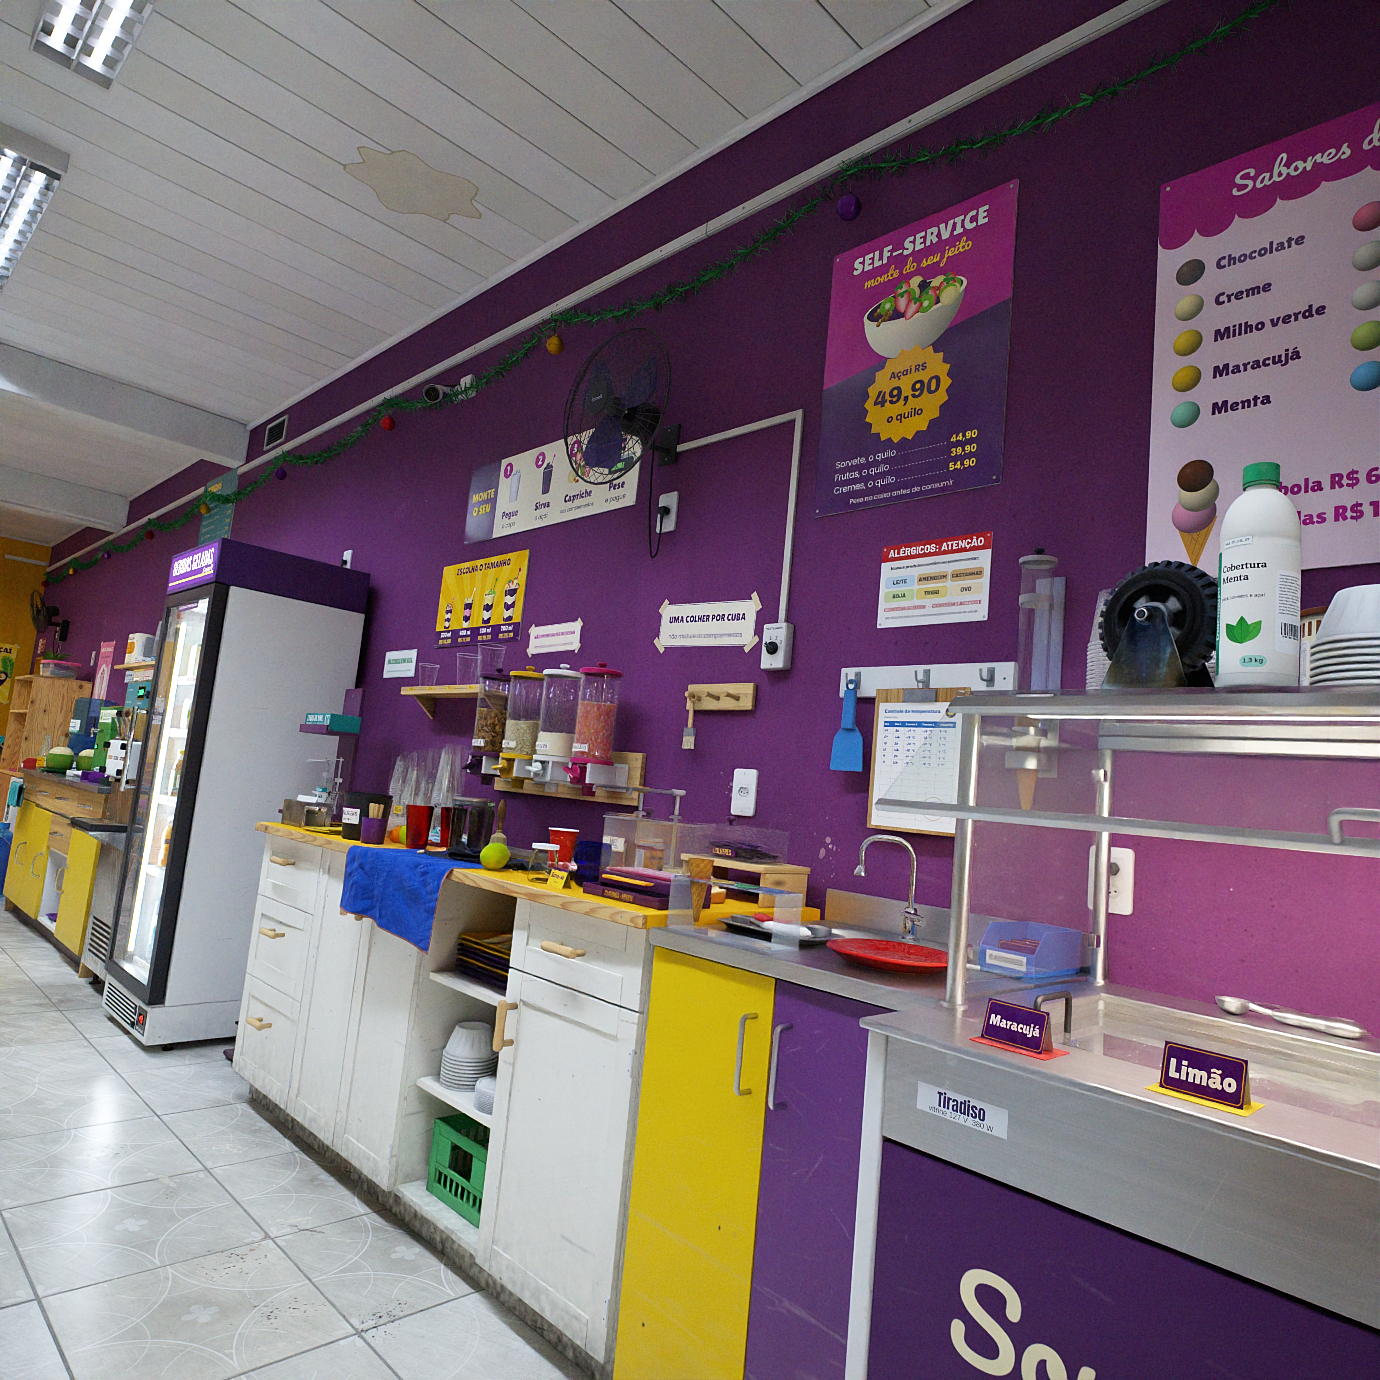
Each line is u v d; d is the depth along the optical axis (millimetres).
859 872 1880
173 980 3456
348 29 2526
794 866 2130
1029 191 2034
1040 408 1937
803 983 1456
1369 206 1560
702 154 2837
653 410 2558
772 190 2603
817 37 2402
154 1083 3123
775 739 2315
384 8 2446
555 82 2643
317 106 2834
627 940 1805
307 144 3019
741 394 2592
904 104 2327
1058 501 1878
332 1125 2527
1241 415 1652
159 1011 3422
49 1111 2811
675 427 2756
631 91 2648
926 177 2243
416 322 4113
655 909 1822
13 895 5623
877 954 1572
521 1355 1840
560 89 2668
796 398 2439
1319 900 1468
